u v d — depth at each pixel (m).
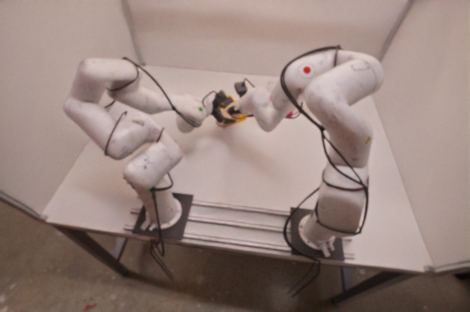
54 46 0.886
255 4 1.218
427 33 0.995
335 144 0.508
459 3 0.901
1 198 0.752
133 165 0.640
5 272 1.579
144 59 1.538
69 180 1.002
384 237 0.884
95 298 1.479
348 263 0.828
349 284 1.366
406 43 1.119
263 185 1.013
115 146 0.642
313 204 0.964
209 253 1.677
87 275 1.559
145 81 1.453
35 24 0.820
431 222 0.853
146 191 0.675
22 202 0.808
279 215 0.922
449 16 0.919
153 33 1.398
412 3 1.121
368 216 0.937
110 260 1.345
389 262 0.827
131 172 0.634
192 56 1.484
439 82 0.892
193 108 0.865
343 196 0.496
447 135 0.827
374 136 1.212
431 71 0.938
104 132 0.639
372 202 0.976
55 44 0.889
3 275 1.570
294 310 1.472
